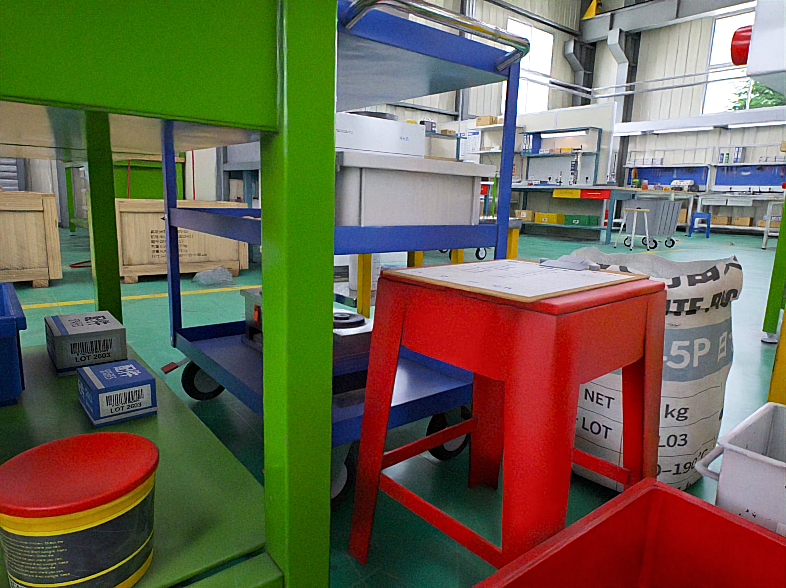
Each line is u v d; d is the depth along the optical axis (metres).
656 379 0.713
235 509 0.582
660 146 12.018
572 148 7.794
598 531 0.577
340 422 0.832
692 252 6.285
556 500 0.557
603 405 0.957
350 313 1.096
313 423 0.482
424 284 0.656
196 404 1.337
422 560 0.793
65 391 0.896
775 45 0.787
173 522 0.555
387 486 0.733
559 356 0.529
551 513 0.552
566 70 12.867
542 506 0.540
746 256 6.014
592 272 0.745
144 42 0.353
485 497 0.966
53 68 0.323
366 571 0.765
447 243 0.918
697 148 11.350
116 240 1.193
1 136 0.556
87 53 0.333
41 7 0.315
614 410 0.937
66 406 0.836
